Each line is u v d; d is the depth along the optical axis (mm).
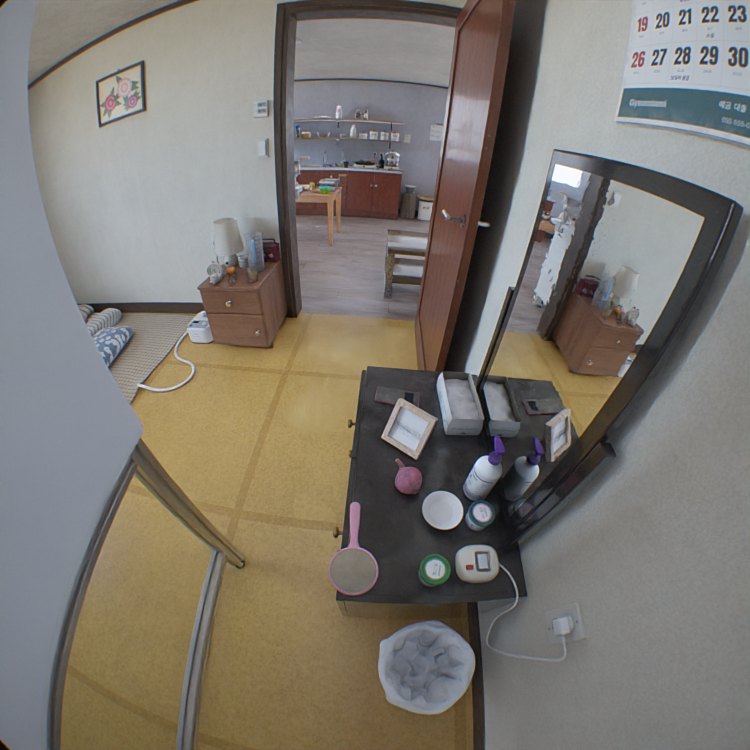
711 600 175
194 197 1648
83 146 1249
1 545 150
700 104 178
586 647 352
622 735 174
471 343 1302
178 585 873
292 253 1960
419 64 2575
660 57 202
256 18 938
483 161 790
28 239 199
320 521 1166
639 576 305
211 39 983
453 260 1117
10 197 153
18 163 145
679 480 283
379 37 1806
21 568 170
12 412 203
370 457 872
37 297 233
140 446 485
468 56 866
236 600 883
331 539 1113
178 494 611
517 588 604
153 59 982
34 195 188
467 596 594
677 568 245
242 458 1345
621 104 330
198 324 1912
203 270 2007
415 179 4686
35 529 213
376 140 4088
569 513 518
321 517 1179
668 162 279
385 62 2610
